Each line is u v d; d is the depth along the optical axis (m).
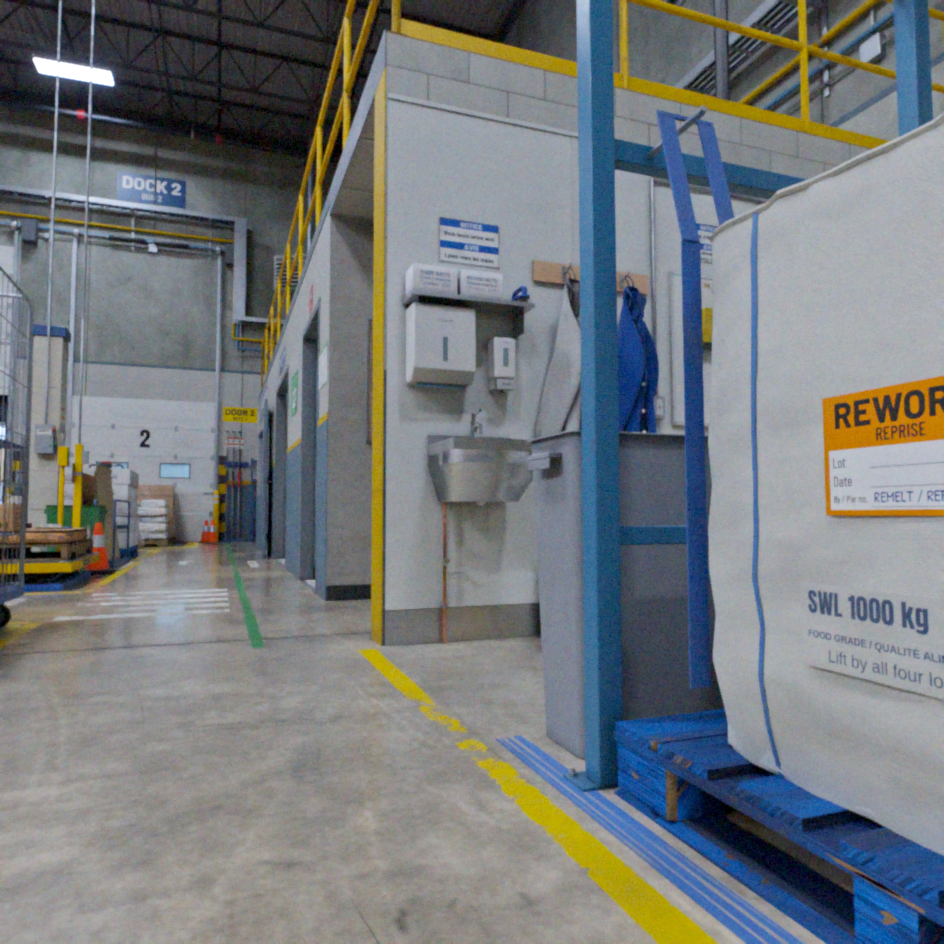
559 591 1.680
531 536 3.239
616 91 3.551
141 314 14.164
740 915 0.974
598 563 1.443
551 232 3.369
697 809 1.250
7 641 3.091
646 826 1.252
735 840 1.163
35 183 13.641
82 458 6.400
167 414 14.149
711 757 1.204
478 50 3.348
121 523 8.594
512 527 3.209
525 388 3.272
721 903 1.004
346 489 4.608
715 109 3.827
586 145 1.516
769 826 1.009
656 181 3.600
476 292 3.051
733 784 1.127
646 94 3.616
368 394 4.674
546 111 3.403
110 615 3.887
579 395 3.174
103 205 13.820
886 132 4.985
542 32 10.474
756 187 1.661
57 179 13.778
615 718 1.436
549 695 1.739
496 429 3.209
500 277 3.096
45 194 13.341
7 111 13.546
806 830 0.963
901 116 1.900
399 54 3.156
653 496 1.666
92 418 13.675
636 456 1.652
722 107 3.845
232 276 14.821
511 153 3.319
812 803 1.011
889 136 4.962
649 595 1.655
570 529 1.623
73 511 6.354
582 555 1.599
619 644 1.449
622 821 1.273
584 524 1.492
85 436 13.615
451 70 3.240
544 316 3.329
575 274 3.377
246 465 14.687
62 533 5.218
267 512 10.756
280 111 14.013
